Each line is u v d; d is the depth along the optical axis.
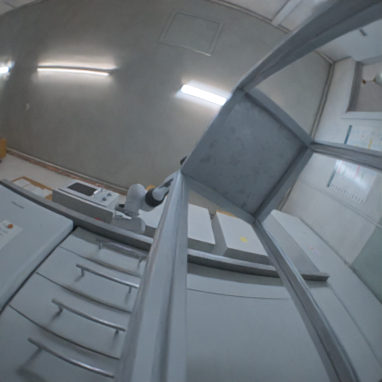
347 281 0.832
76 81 1.767
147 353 0.079
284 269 0.394
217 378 0.260
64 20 1.296
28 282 0.300
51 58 1.553
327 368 0.133
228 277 0.656
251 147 0.575
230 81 1.872
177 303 0.132
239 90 0.471
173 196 0.345
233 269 0.700
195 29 1.582
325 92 1.817
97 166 2.239
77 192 1.142
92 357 0.225
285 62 0.224
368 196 1.073
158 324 0.104
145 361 0.073
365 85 1.849
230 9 1.438
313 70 1.736
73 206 1.099
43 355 0.165
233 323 0.444
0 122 1.805
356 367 0.224
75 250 0.498
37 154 2.114
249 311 0.505
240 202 0.650
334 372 0.116
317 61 1.669
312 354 0.330
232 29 1.577
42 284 0.324
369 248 0.927
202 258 0.672
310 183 1.976
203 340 0.366
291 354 0.338
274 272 0.722
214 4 1.408
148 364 0.071
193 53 1.728
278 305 0.556
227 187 0.627
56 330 0.238
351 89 1.330
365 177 1.138
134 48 1.664
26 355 0.138
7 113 1.771
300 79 1.811
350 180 1.329
